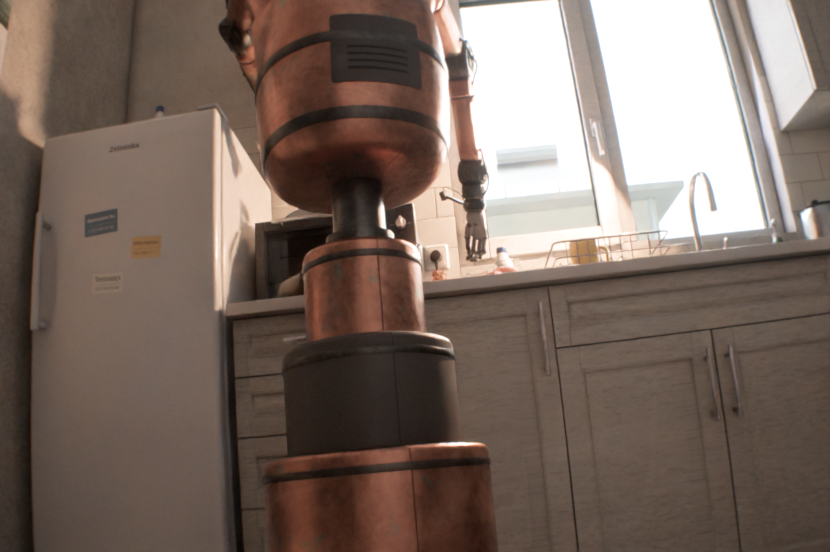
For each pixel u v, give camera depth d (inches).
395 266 49.63
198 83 105.32
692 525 65.10
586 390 69.01
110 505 66.43
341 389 45.28
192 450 67.29
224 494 66.42
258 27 55.06
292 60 49.63
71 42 87.34
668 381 68.48
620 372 69.24
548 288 71.38
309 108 48.56
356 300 48.25
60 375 69.82
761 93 100.06
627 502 66.06
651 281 70.85
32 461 67.93
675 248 94.91
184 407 68.31
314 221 82.50
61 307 71.54
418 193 57.29
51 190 74.85
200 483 66.50
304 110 48.70
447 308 71.49
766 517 64.88
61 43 84.58
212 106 76.21
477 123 77.91
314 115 48.33
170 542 65.31
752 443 66.74
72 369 69.89
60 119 83.86
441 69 53.32
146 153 75.03
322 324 48.86
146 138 75.47
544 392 68.97
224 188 76.60
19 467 68.33
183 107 104.51
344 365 45.56
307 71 48.91
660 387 68.39
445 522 42.64
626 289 70.83
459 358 70.30
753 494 65.28
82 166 75.25
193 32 107.63
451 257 96.49
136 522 65.92
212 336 69.81
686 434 67.16
